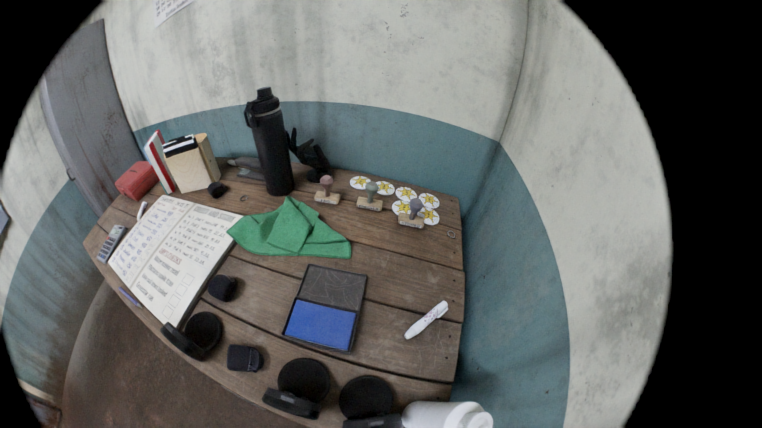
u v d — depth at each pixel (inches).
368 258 16.38
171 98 20.78
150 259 16.04
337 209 19.65
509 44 6.82
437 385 10.64
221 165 25.88
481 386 9.88
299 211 18.27
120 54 11.46
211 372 11.24
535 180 9.20
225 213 19.10
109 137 22.66
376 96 16.43
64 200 26.05
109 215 22.16
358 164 23.37
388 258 16.34
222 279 13.91
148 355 35.88
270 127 14.96
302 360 11.68
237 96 19.76
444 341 12.31
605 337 2.37
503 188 13.90
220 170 25.07
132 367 32.95
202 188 22.76
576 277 5.02
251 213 19.71
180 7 7.92
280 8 10.22
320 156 19.24
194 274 15.10
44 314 18.12
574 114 4.10
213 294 13.46
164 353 36.95
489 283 13.98
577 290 4.79
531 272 8.84
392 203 20.06
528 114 9.00
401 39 11.06
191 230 17.99
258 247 17.08
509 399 6.67
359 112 18.30
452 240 17.34
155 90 19.46
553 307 6.20
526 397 5.52
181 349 9.43
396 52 12.25
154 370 33.92
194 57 15.15
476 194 20.26
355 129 19.98
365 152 21.82
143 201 22.87
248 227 17.77
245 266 16.14
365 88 16.09
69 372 23.07
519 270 10.20
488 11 5.22
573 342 4.13
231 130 24.16
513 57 7.61
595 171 3.63
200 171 20.81
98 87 13.29
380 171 23.11
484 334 12.35
